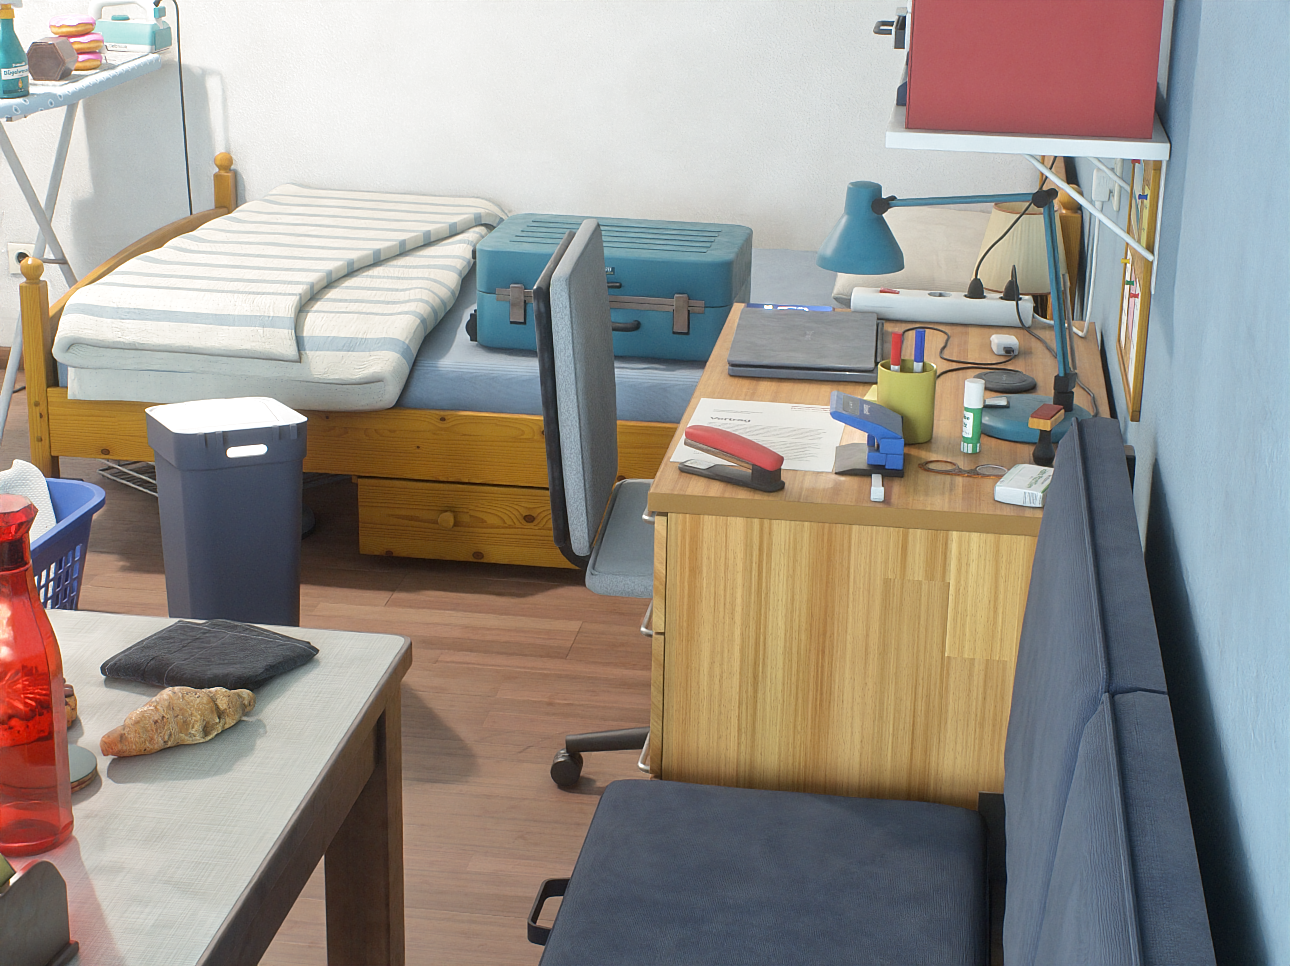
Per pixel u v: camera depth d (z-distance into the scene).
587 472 3.369
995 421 3.085
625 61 5.541
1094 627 2.020
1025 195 3.061
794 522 2.829
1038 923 1.987
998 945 2.631
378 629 4.353
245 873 1.889
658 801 2.716
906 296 3.674
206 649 2.297
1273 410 1.662
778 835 2.638
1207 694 1.953
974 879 2.564
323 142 5.714
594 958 2.372
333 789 2.097
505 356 4.580
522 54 5.572
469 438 4.538
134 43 5.498
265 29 5.646
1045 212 3.050
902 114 2.791
